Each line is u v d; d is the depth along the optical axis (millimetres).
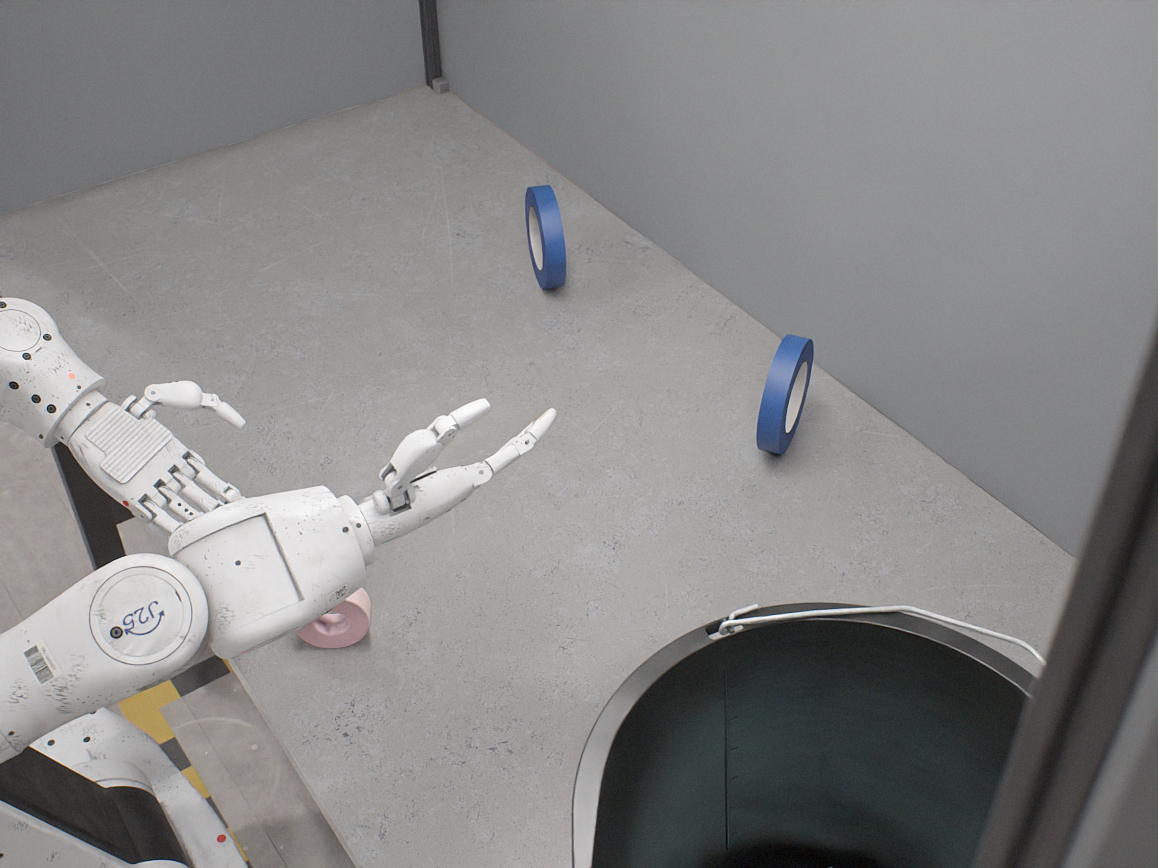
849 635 909
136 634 881
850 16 1286
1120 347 1164
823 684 934
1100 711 267
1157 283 1106
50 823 1254
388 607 1270
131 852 1352
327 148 1940
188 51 1838
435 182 1865
